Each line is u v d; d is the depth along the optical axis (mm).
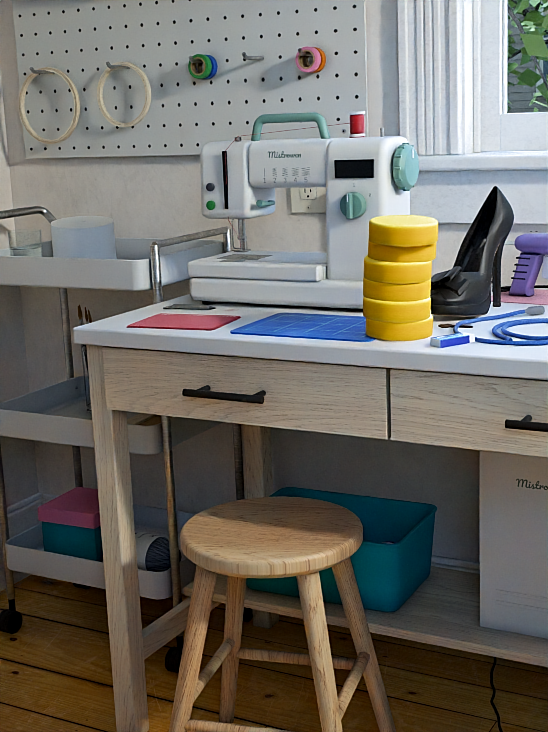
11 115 2669
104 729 2119
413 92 2171
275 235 2398
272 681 2269
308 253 2108
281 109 2306
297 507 1927
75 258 2209
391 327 1683
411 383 1641
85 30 2493
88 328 1894
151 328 1869
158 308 2056
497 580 1998
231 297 2033
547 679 2231
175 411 1854
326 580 2140
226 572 1725
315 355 1694
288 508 1925
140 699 2076
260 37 2294
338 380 1697
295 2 2242
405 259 1661
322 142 1935
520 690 2194
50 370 2775
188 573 2353
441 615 2085
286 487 2387
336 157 1914
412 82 2168
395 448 2367
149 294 2586
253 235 2423
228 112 2365
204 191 2054
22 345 2788
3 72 2654
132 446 2237
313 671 1747
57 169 2637
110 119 2473
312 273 1945
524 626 1992
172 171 2487
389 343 1674
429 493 2351
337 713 1744
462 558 2345
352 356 1664
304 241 2368
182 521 2620
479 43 2155
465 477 2304
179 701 1810
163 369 1848
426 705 2155
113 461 1960
